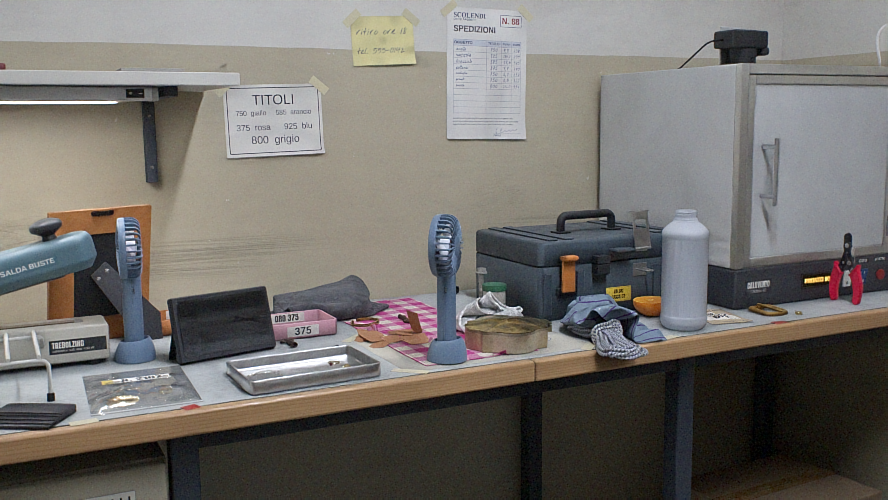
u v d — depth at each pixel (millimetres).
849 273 2012
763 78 1844
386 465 2132
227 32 1856
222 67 1859
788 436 2600
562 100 2227
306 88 1941
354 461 2095
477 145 2139
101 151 1776
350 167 2006
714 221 1915
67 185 1757
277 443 2007
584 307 1718
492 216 2179
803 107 1906
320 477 2062
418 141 2071
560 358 1527
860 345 2360
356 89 1991
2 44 1679
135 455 1326
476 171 2146
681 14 2356
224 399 1315
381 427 2115
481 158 2147
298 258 1978
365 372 1410
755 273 1896
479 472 2248
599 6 2243
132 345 1518
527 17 2155
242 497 1986
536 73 2186
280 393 1341
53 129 1734
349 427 2079
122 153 1794
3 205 1712
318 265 2000
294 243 1970
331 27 1950
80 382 1412
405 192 2072
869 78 1978
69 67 1734
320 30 1940
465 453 2224
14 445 1166
